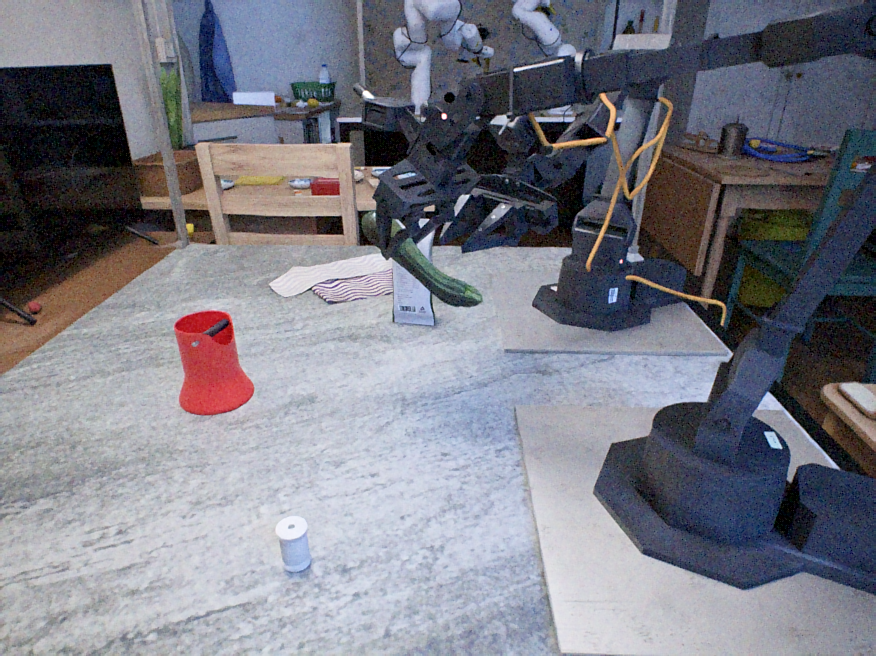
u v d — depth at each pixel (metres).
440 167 0.586
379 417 0.733
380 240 0.651
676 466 0.518
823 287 0.430
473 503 0.591
